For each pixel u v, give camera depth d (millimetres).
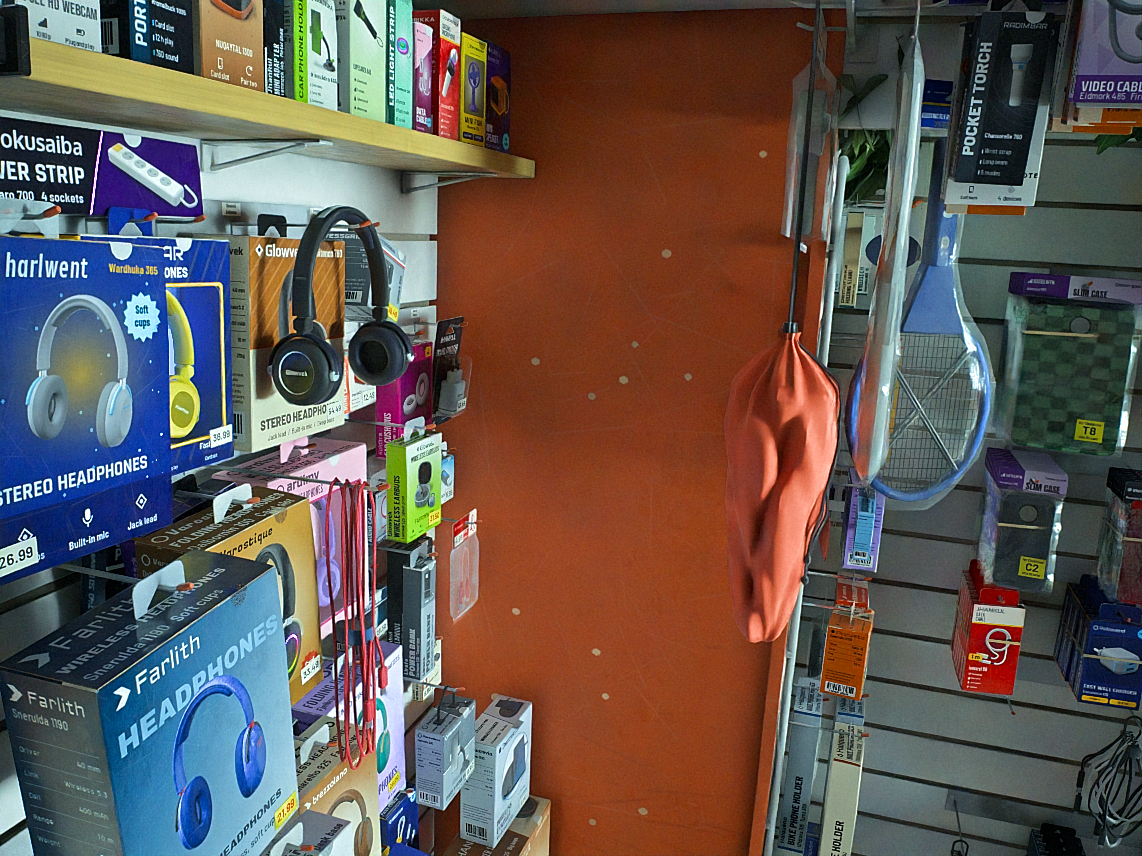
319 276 905
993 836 1625
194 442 760
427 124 979
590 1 1118
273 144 819
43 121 622
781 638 1268
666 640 1331
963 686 1384
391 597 1242
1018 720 1570
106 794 484
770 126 1141
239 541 706
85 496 538
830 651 1267
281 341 805
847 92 1102
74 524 531
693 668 1326
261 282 812
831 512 1610
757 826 1339
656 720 1363
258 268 805
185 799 546
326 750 911
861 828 1709
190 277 734
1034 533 1303
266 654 625
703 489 1266
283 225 864
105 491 553
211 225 858
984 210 969
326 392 800
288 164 967
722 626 1297
